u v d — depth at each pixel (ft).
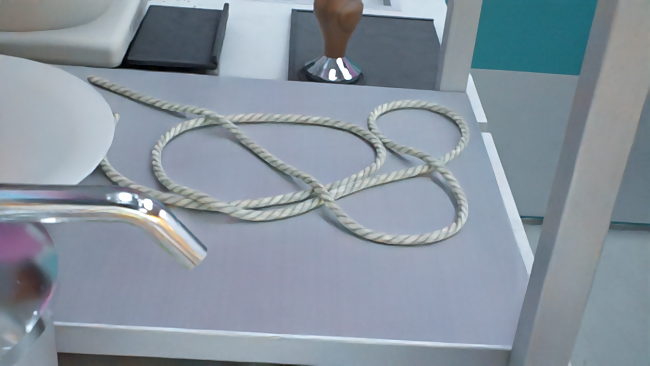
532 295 1.539
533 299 1.531
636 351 6.569
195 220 1.938
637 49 1.261
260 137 2.274
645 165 7.589
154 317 1.660
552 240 1.446
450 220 2.018
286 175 2.127
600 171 1.365
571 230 1.422
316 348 1.660
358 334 1.666
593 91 1.300
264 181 2.096
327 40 2.896
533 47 7.021
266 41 3.259
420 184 2.141
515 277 1.855
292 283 1.779
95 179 2.045
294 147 2.244
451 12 2.486
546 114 7.325
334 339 1.653
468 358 1.677
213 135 2.263
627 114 1.315
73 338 1.641
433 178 2.170
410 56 3.198
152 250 1.835
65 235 1.854
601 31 1.280
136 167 2.104
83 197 1.010
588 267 1.460
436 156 2.263
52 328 1.171
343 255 1.873
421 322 1.709
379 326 1.690
